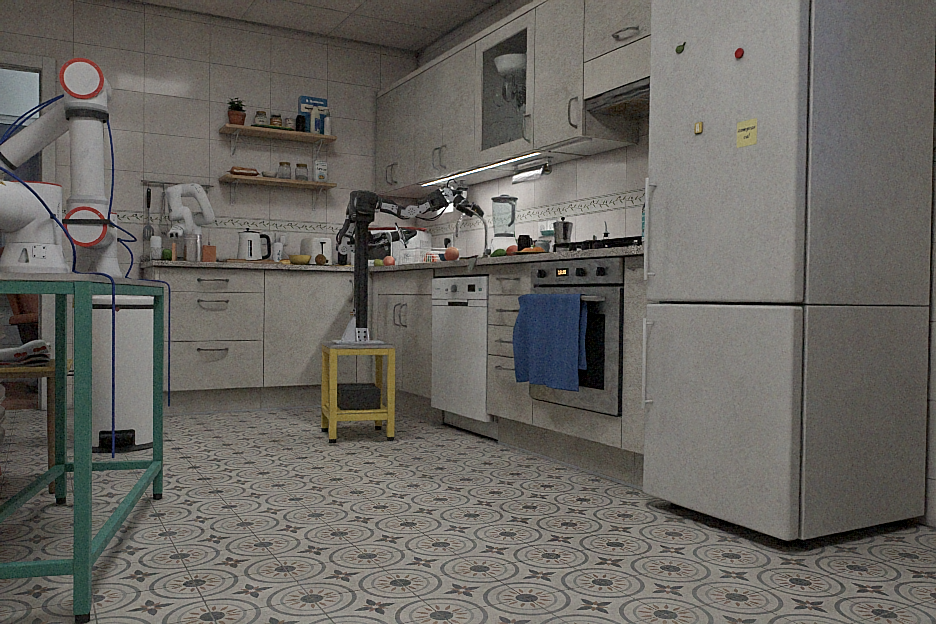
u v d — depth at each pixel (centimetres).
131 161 493.2
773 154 222.1
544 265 333.4
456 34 532.3
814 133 219.3
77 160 227.6
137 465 268.4
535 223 447.5
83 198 226.9
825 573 204.6
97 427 352.4
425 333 440.6
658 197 263.2
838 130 224.2
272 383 481.3
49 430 275.2
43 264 178.6
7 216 173.2
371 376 511.8
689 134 250.7
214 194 517.9
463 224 523.2
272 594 185.5
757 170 227.0
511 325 360.7
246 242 500.0
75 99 225.9
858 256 229.8
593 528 242.5
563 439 336.0
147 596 183.3
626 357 290.3
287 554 214.5
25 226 178.0
